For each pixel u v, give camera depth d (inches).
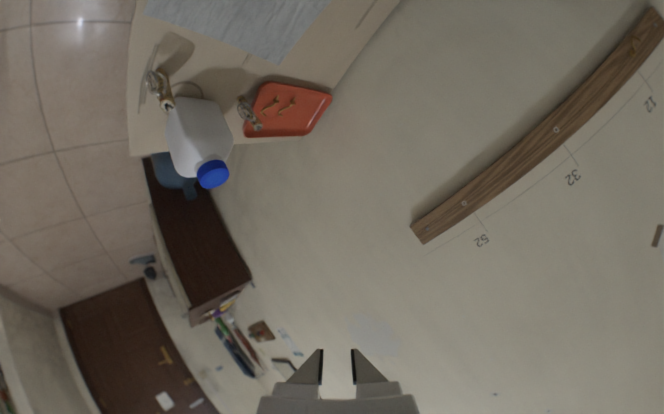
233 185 35.60
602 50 6.18
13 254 16.53
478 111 12.50
